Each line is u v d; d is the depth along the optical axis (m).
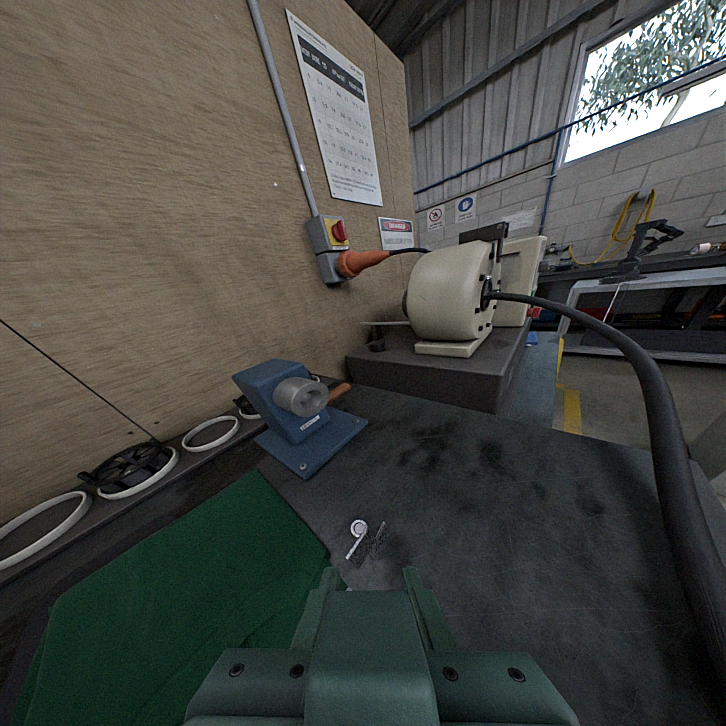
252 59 0.449
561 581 0.171
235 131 0.453
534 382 0.630
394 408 0.430
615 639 0.142
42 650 0.179
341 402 0.488
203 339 0.489
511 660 0.071
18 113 0.281
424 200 2.690
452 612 0.166
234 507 0.277
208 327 0.492
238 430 0.438
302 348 0.701
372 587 0.187
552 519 0.210
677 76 1.432
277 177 0.534
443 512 0.234
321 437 0.368
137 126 0.356
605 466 0.249
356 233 0.771
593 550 0.184
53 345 0.339
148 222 0.388
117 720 0.139
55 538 0.276
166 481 0.339
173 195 0.404
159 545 0.241
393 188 0.870
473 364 0.479
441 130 2.245
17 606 0.221
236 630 0.172
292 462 0.326
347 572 0.200
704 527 0.172
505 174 2.150
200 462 0.369
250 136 0.475
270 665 0.072
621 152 1.726
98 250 0.353
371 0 1.947
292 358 0.680
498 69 1.834
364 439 0.362
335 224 0.593
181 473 0.351
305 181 0.577
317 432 0.383
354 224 0.755
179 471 0.355
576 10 1.467
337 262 0.633
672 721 0.116
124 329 0.393
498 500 0.235
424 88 2.128
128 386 0.413
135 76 0.344
